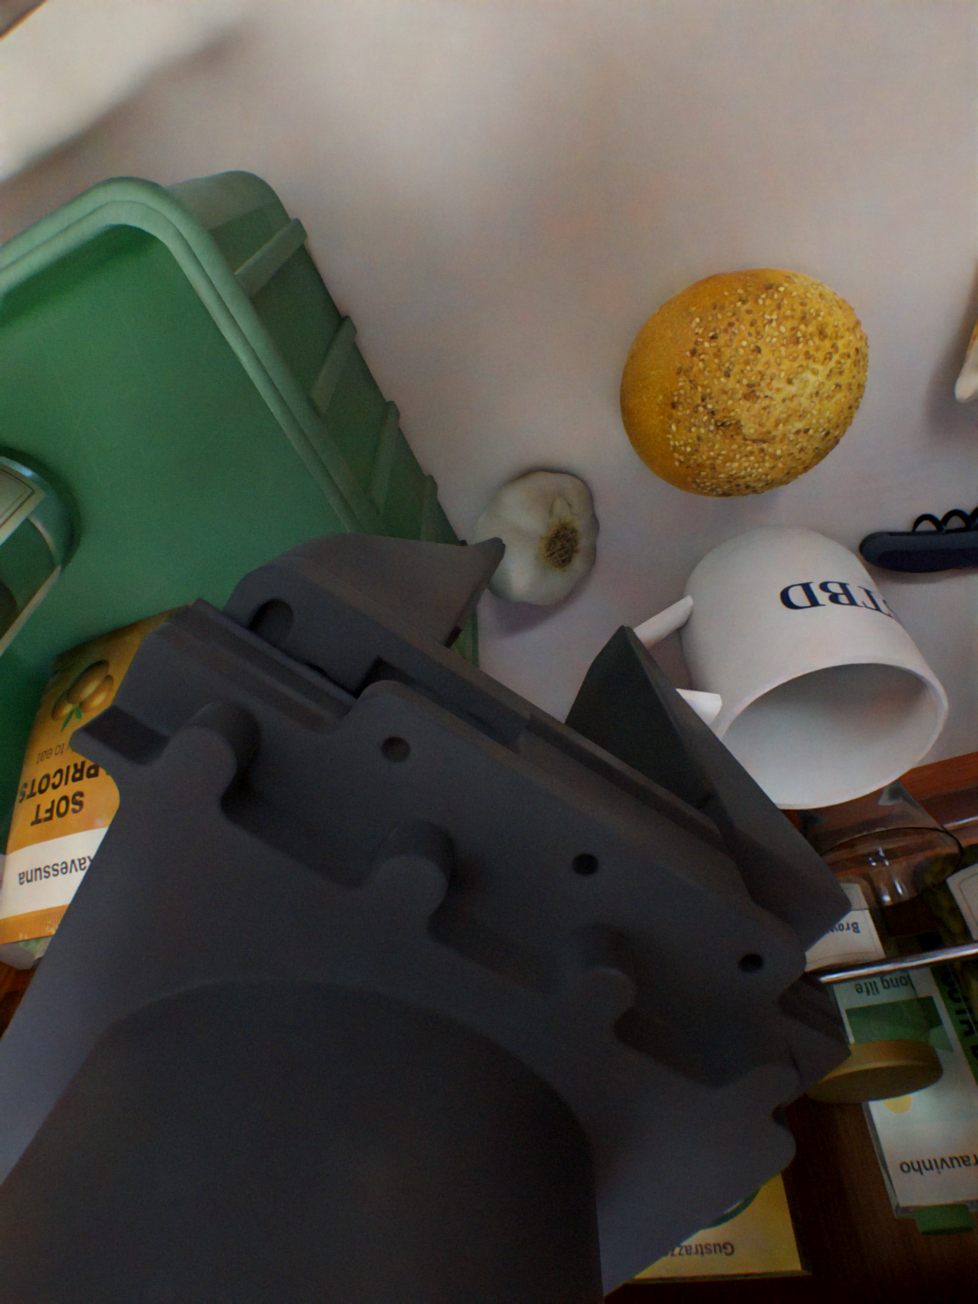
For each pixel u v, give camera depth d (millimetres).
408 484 225
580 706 146
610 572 284
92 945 63
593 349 223
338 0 163
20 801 263
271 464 249
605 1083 65
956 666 316
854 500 258
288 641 69
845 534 269
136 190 124
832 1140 495
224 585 287
